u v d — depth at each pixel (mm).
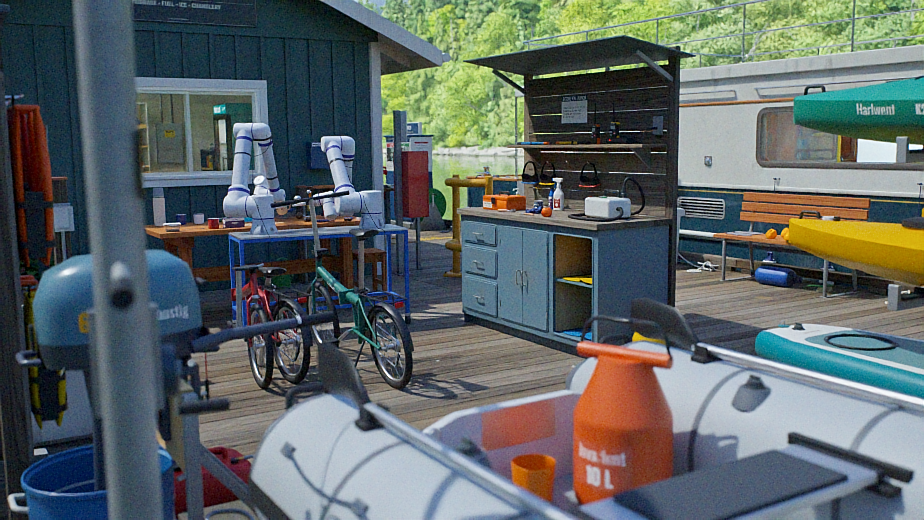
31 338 2553
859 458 2005
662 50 5482
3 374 3077
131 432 1546
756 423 2269
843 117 3880
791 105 8977
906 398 2073
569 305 5980
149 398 1566
